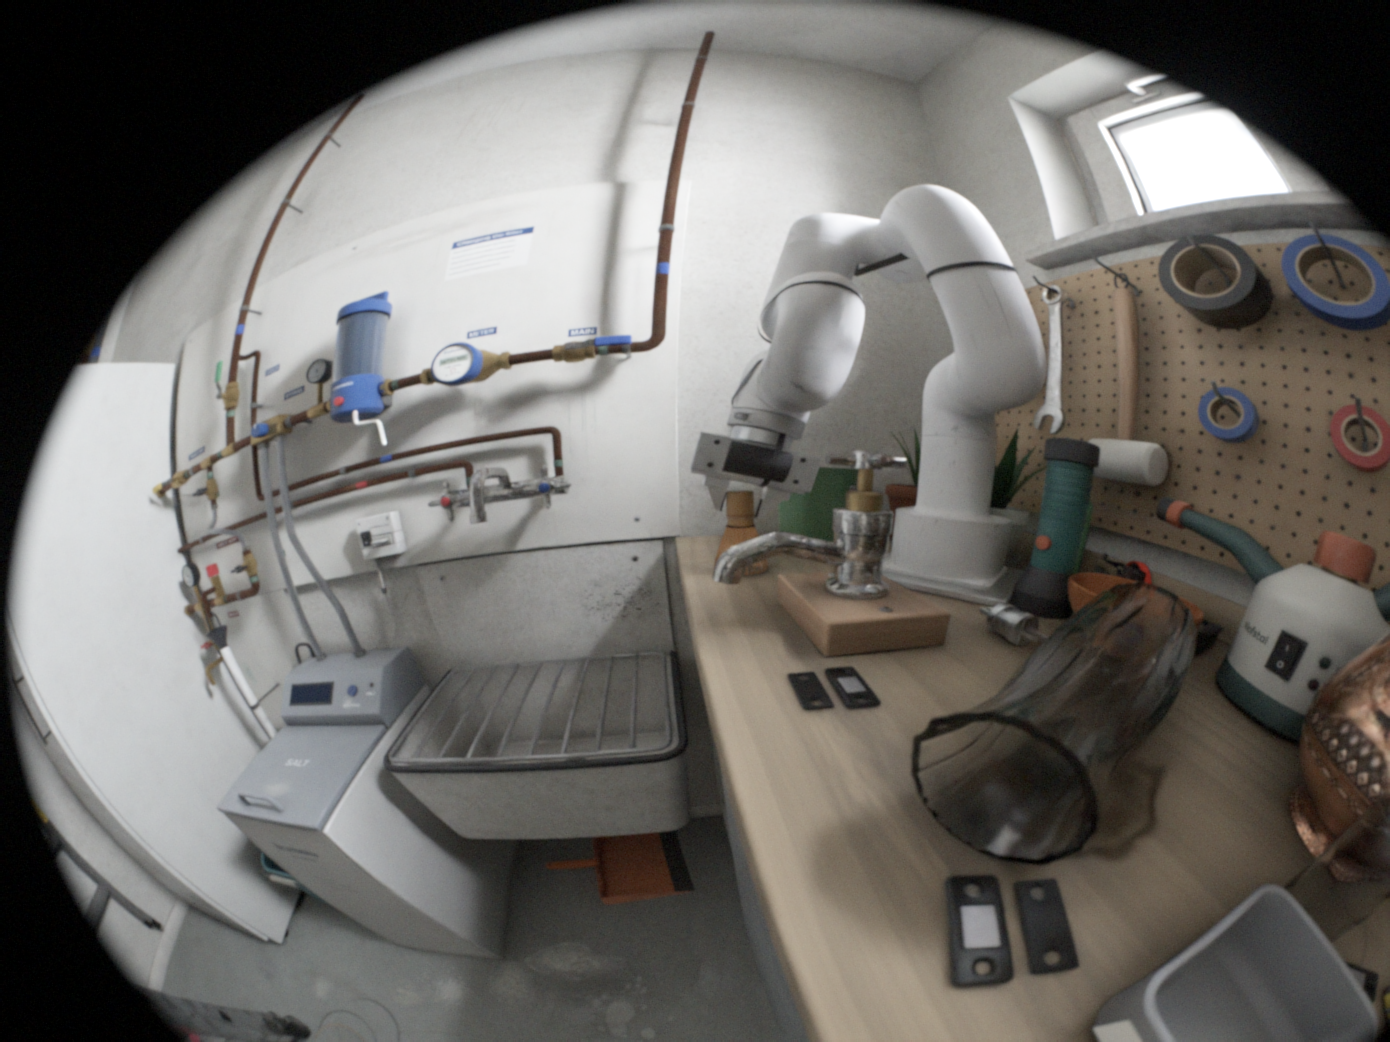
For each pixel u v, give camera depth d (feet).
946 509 1.311
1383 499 0.297
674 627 2.600
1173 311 0.696
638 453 1.984
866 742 0.613
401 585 1.978
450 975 1.554
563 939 2.146
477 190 0.754
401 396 1.409
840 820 0.466
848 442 2.267
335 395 1.035
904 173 1.204
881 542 0.923
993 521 1.321
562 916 2.347
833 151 1.053
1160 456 0.993
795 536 0.915
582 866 2.725
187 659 1.128
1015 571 1.565
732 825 1.325
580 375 1.683
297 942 1.115
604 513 2.098
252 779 1.004
